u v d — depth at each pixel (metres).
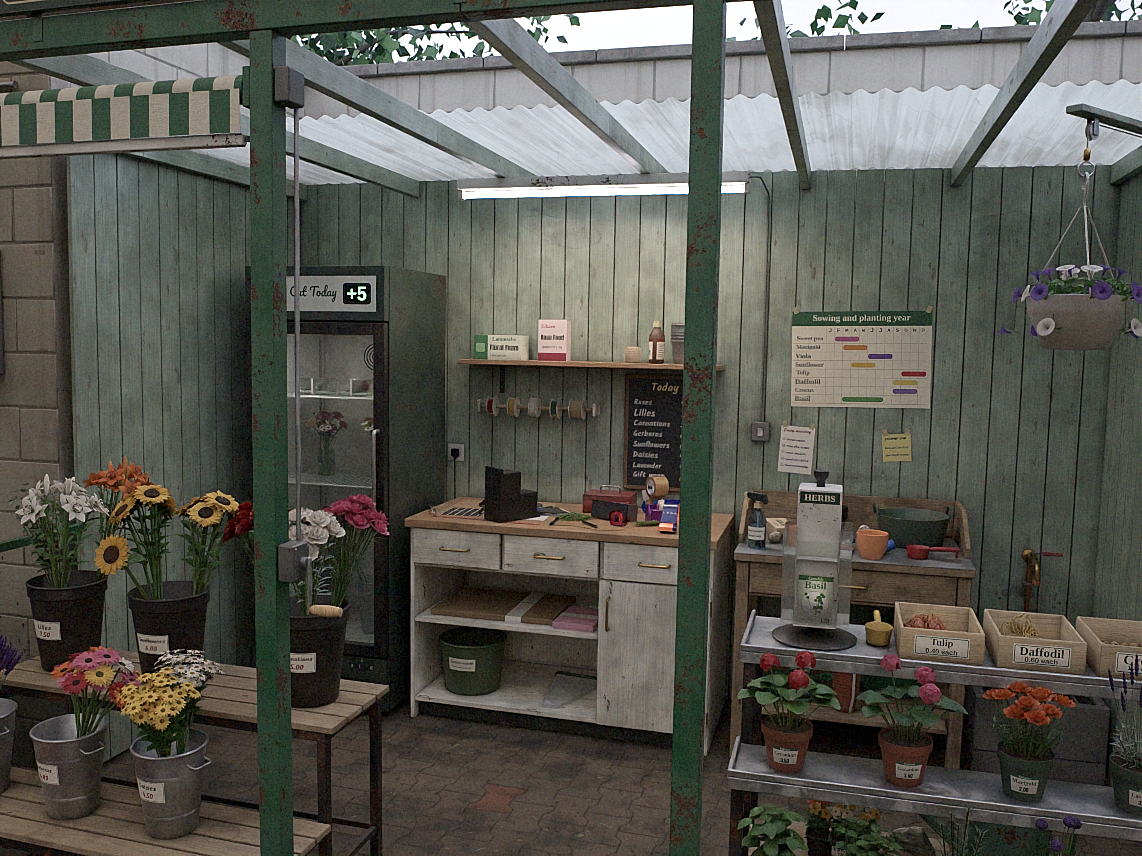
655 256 4.364
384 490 4.070
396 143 3.925
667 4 1.908
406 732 4.055
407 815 3.345
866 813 2.559
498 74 4.653
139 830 2.620
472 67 4.649
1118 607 3.632
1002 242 3.973
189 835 2.602
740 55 4.348
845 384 4.187
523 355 4.437
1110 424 3.854
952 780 2.237
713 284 1.890
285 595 2.253
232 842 2.573
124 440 3.688
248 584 4.524
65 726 2.778
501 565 4.117
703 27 1.853
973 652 2.321
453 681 4.223
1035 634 2.390
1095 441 3.941
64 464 3.489
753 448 4.319
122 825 2.644
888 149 3.758
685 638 1.964
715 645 3.988
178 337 3.969
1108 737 3.671
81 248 3.434
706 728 3.847
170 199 3.881
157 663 2.920
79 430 3.464
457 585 4.638
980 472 4.072
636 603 3.879
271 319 2.157
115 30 2.205
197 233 4.057
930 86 4.143
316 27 2.086
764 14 1.954
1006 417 4.026
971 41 4.066
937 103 3.102
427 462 4.480
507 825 3.290
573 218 4.451
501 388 4.606
